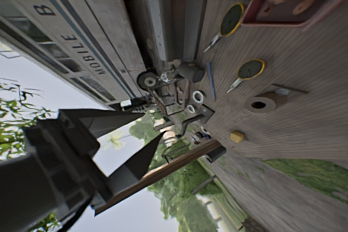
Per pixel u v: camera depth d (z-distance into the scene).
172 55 0.214
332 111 0.101
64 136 0.055
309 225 1.001
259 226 2.188
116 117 0.096
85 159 0.051
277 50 0.112
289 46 0.103
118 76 2.407
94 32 1.589
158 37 0.194
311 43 0.091
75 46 1.629
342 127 0.101
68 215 0.064
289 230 1.354
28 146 0.053
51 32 1.402
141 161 0.063
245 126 0.216
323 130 0.114
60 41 1.510
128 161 0.058
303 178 0.797
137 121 18.364
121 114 0.099
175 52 0.229
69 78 1.984
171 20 0.159
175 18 0.173
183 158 0.518
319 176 0.690
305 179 0.785
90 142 0.057
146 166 0.062
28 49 1.440
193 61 0.252
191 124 2.746
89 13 1.406
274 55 0.117
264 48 0.121
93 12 1.407
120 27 1.661
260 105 0.143
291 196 1.004
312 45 0.091
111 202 0.389
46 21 1.307
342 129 0.102
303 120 0.125
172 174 7.202
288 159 0.822
